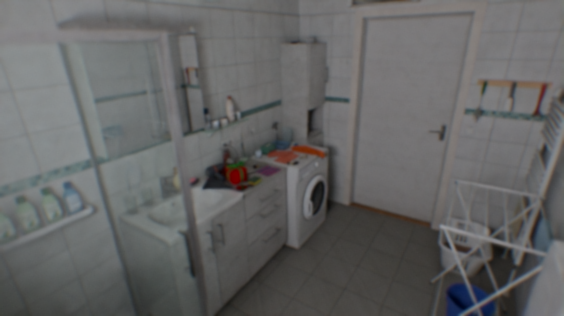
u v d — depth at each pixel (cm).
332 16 298.1
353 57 299.4
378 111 313.1
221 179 229.4
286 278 253.0
